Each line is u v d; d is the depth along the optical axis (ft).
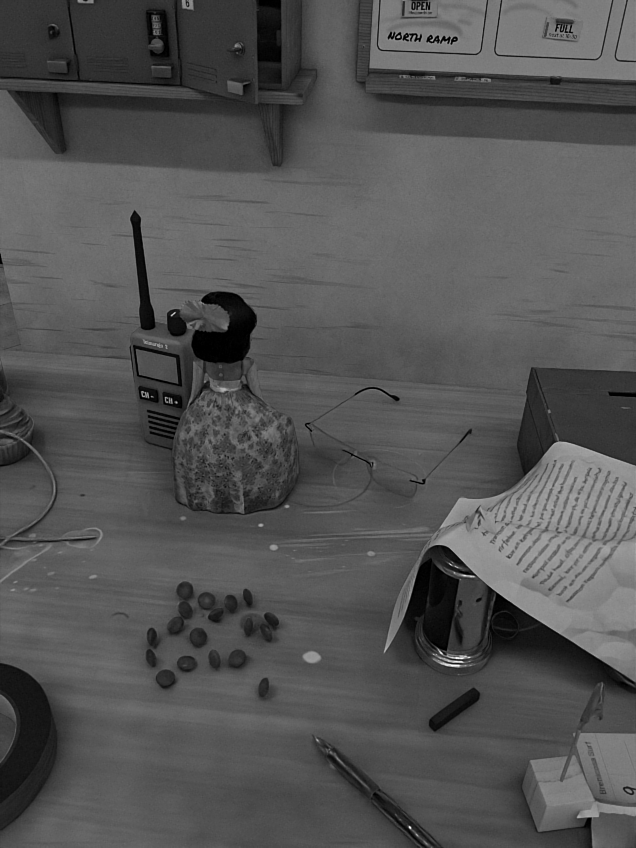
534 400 2.420
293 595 2.095
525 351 7.728
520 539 1.724
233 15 5.260
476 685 1.876
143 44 5.752
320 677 1.886
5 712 1.774
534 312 7.480
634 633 1.726
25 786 1.584
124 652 1.935
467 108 6.513
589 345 7.607
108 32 5.734
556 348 7.668
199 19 5.483
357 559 2.207
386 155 6.811
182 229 7.433
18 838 1.565
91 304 8.021
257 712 1.806
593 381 2.421
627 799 1.653
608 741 1.761
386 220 7.142
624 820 1.587
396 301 7.589
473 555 1.716
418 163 6.817
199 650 1.944
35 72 5.959
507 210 6.956
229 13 5.276
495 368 7.877
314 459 2.572
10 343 9.108
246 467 2.257
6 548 2.217
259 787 1.660
